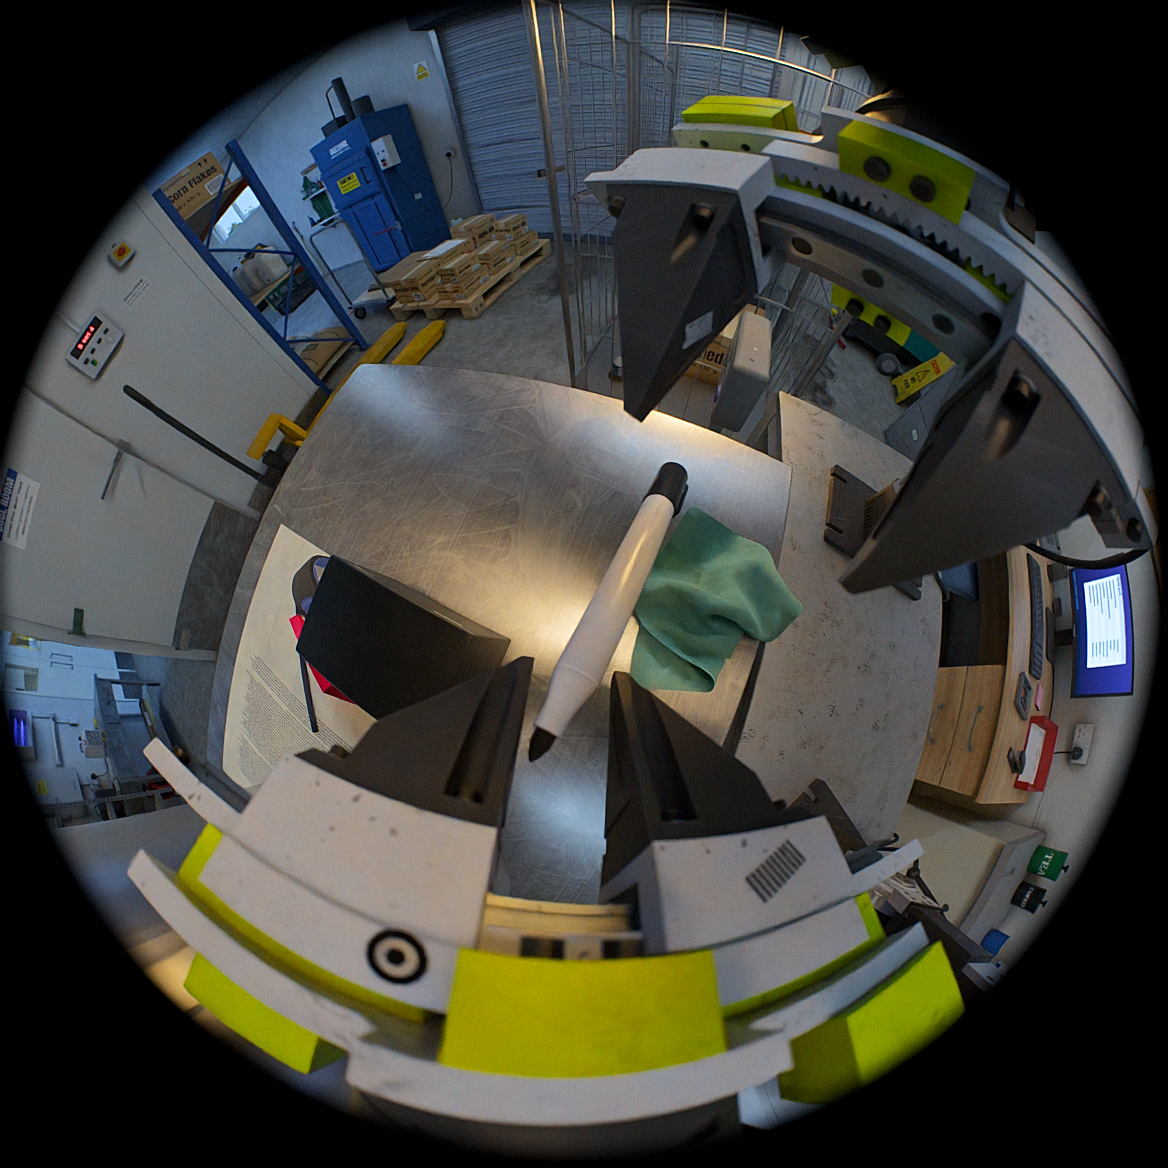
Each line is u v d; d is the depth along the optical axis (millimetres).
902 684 275
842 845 189
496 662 245
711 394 1148
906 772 242
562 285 708
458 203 1612
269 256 643
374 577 205
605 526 284
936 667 271
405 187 1167
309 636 182
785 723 285
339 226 1692
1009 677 313
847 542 315
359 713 257
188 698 1167
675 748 68
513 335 1549
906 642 287
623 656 258
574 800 232
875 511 297
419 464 314
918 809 510
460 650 175
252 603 294
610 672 255
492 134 848
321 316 2020
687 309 54
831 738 274
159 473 615
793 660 300
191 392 646
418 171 1113
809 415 371
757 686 298
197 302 404
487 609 273
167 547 764
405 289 1452
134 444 431
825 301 1528
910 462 346
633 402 73
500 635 255
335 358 1539
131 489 473
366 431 335
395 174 992
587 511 288
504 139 906
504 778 52
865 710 275
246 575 305
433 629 179
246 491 1241
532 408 320
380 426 334
